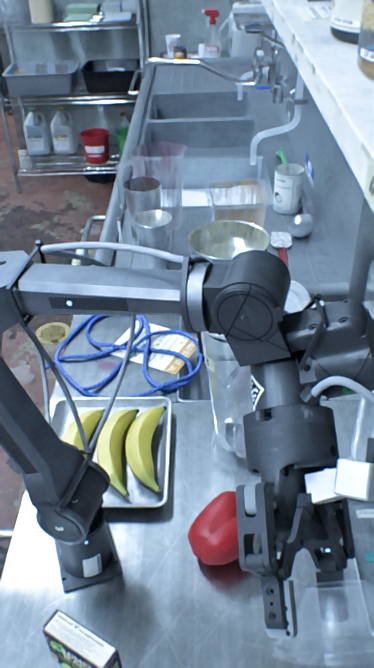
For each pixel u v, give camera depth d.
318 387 0.455
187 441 0.954
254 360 0.481
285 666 0.676
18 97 3.603
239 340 0.471
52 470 0.665
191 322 0.473
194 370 1.085
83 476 0.713
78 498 0.691
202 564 0.782
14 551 0.806
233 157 1.974
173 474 0.902
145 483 0.864
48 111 4.045
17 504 1.958
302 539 0.436
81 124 4.095
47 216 3.646
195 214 1.654
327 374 0.467
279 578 0.419
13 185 4.042
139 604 0.741
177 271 0.497
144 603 0.742
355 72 0.356
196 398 1.089
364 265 1.241
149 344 1.132
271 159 1.950
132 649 0.697
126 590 0.756
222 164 1.986
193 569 0.776
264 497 0.421
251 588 0.753
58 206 3.753
